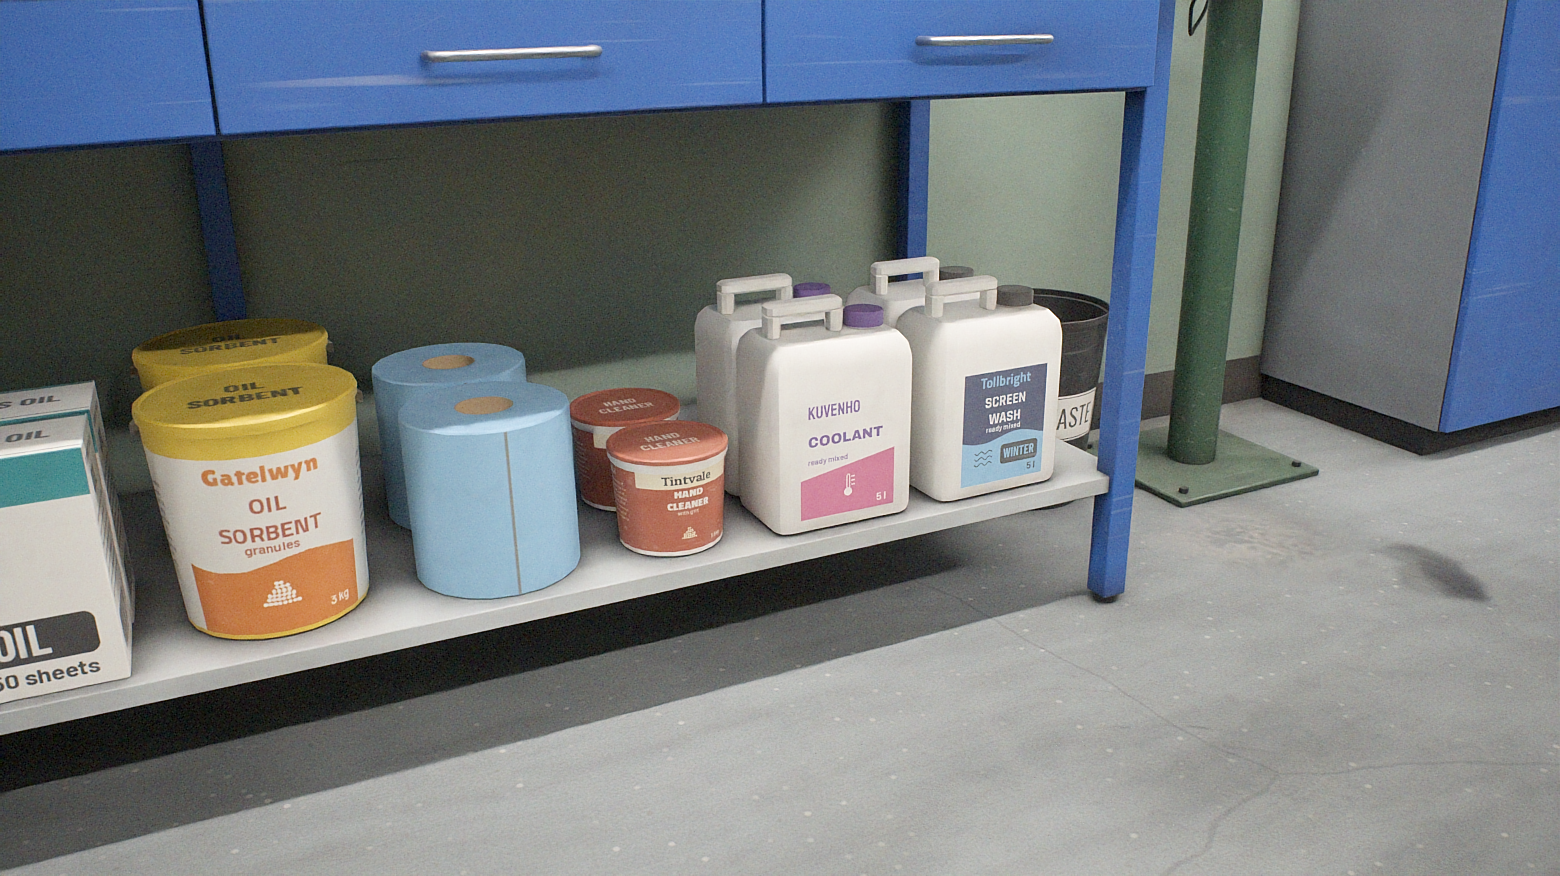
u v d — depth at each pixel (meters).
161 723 1.516
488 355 1.617
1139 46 1.498
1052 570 1.905
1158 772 1.403
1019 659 1.650
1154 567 1.910
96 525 1.177
